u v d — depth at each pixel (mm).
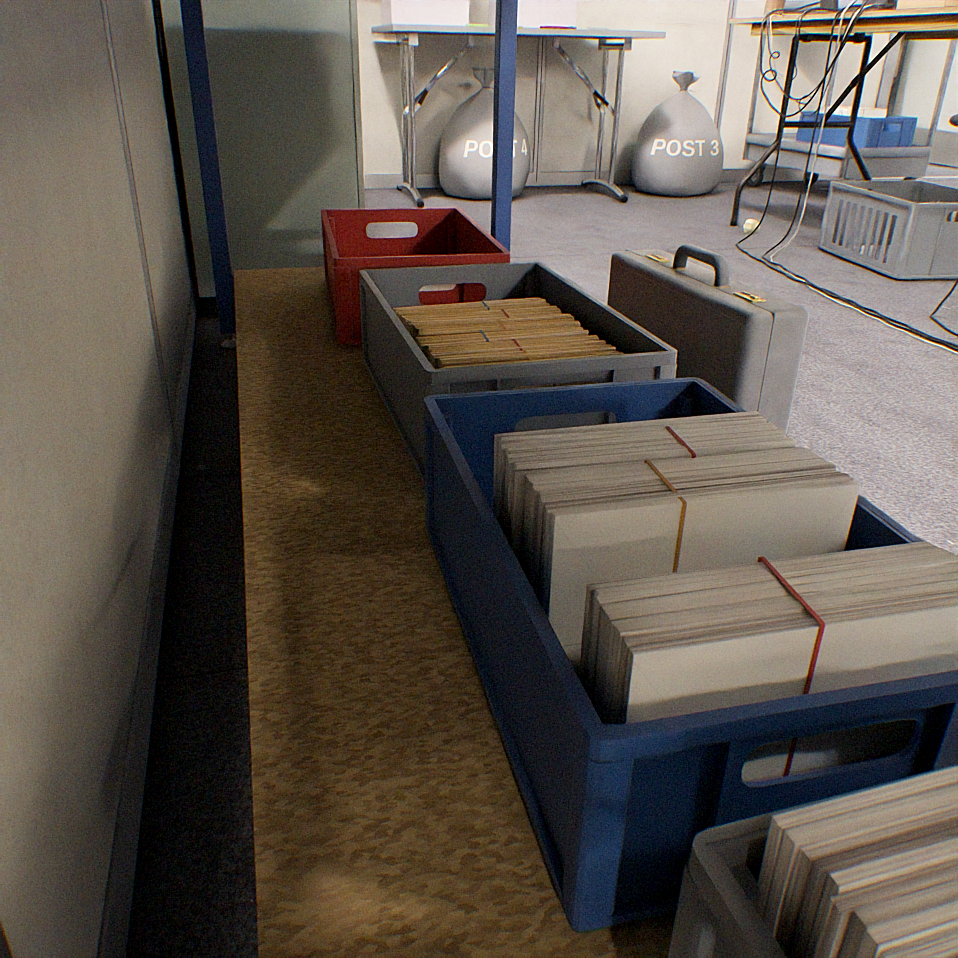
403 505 932
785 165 4295
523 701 557
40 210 639
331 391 1238
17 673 472
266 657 695
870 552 523
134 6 1485
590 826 435
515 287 1348
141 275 1195
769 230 3452
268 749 604
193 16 1669
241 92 1963
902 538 590
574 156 4464
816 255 3030
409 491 962
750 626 451
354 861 522
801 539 612
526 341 1058
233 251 2111
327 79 1998
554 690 462
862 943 296
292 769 588
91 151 891
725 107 4560
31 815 471
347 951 470
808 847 326
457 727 627
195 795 794
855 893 308
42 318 611
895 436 1584
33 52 671
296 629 729
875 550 525
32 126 642
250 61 1941
